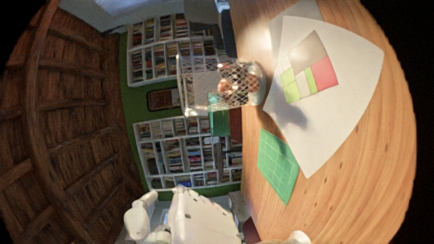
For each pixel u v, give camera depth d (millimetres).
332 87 164
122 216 2258
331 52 128
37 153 532
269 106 460
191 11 1432
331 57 134
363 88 85
